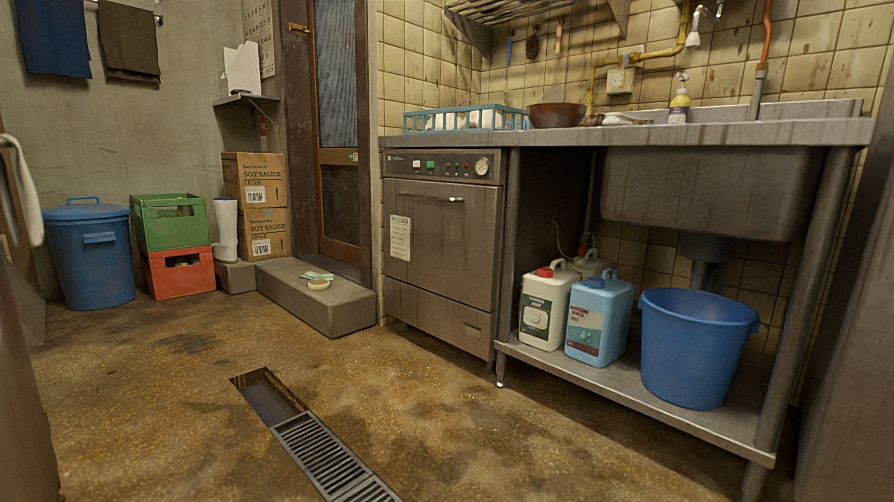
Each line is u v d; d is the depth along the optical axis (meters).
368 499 0.815
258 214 2.013
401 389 1.214
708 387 0.863
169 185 2.117
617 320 1.065
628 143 0.830
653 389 0.941
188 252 1.928
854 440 0.609
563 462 0.932
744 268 1.221
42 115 1.719
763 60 1.076
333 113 1.939
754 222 0.739
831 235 0.649
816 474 0.649
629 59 1.309
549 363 1.086
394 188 1.430
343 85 1.840
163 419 1.035
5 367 0.506
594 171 1.441
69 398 1.106
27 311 1.488
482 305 1.208
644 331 0.956
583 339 1.079
